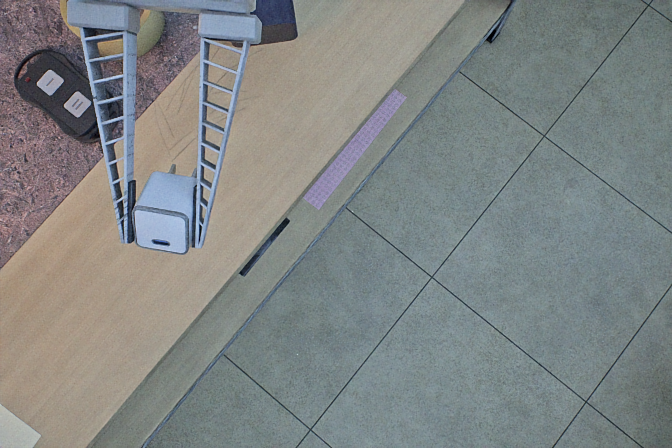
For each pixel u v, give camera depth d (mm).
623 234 1496
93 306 627
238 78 302
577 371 1443
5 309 627
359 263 1485
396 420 1426
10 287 630
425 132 1539
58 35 673
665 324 1461
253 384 1439
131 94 310
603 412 1428
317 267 1484
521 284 1477
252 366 1446
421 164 1525
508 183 1517
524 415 1427
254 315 1334
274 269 1323
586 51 1573
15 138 654
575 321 1462
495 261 1486
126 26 292
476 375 1442
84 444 605
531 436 1420
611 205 1508
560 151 1530
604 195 1512
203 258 635
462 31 1412
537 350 1451
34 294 629
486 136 1537
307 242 1333
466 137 1537
